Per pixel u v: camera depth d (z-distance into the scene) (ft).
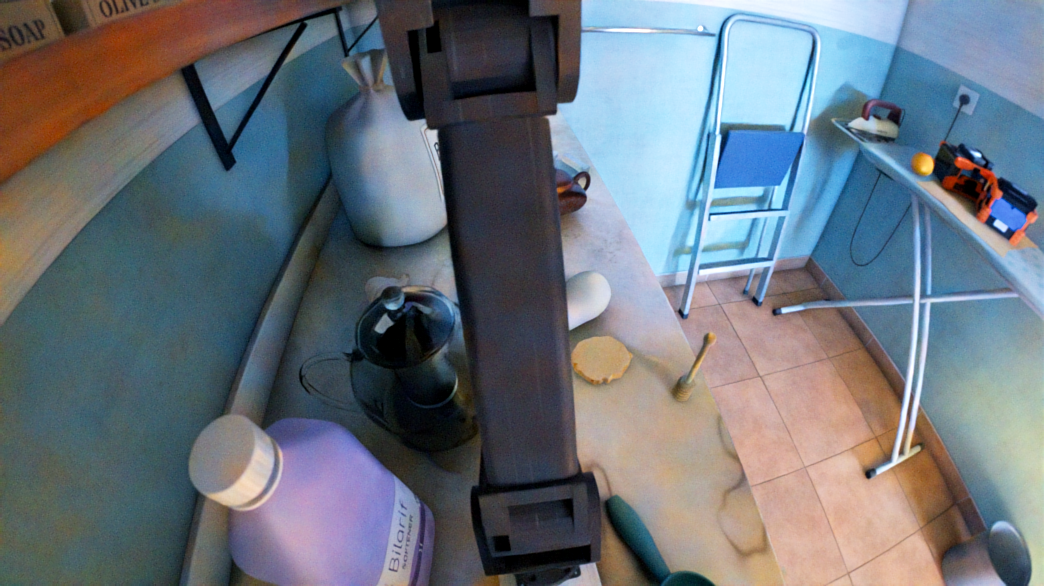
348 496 0.574
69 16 0.284
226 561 0.907
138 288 0.837
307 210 2.035
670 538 0.981
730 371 4.602
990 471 2.310
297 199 1.920
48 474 0.448
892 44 3.047
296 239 1.858
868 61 3.250
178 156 1.017
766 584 0.830
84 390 0.604
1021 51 1.552
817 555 2.864
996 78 1.910
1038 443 1.778
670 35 3.175
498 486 0.640
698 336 5.046
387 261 1.971
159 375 0.881
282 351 1.561
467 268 0.555
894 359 3.992
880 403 3.906
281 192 1.750
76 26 0.299
